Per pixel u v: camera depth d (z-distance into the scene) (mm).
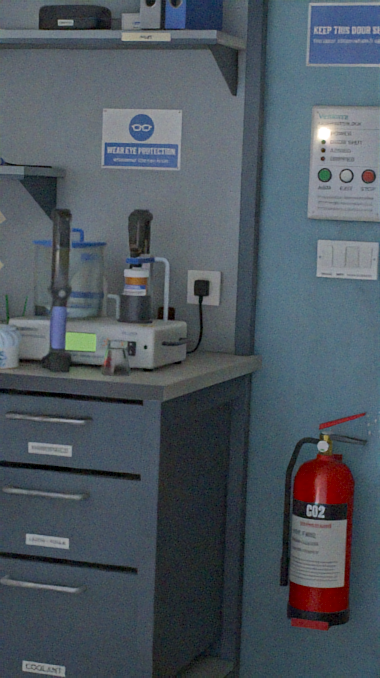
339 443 3717
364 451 3698
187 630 3525
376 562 3709
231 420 3725
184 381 3207
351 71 3638
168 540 3359
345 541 3596
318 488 3565
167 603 3380
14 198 3914
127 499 3201
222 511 3721
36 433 3260
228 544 3752
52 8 3624
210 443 3597
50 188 3836
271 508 3787
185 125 3746
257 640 3826
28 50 3870
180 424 3384
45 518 3268
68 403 3229
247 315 3707
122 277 3832
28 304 3924
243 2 3674
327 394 3717
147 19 3465
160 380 3167
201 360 3581
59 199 3873
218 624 3751
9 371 3227
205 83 3721
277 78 3699
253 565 3814
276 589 3799
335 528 3576
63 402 3233
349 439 3595
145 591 3182
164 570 3346
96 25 3590
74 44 3703
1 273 3943
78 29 3602
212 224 3743
